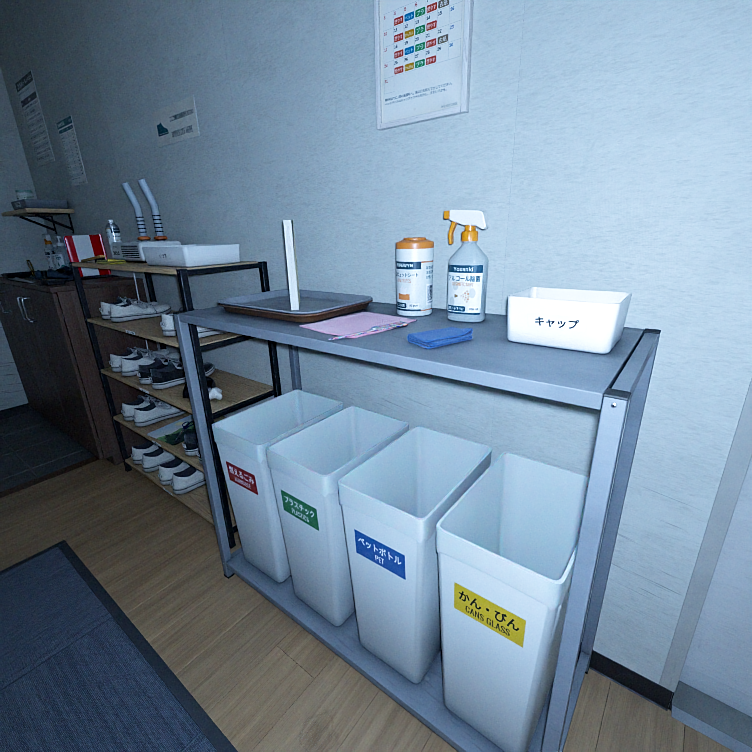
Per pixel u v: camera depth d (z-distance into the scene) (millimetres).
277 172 1255
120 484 1920
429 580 866
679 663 921
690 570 854
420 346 706
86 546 1539
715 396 744
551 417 944
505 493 1026
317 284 1286
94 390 1938
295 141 1177
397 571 867
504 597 704
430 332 743
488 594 726
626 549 924
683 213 700
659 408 805
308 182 1190
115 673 1082
